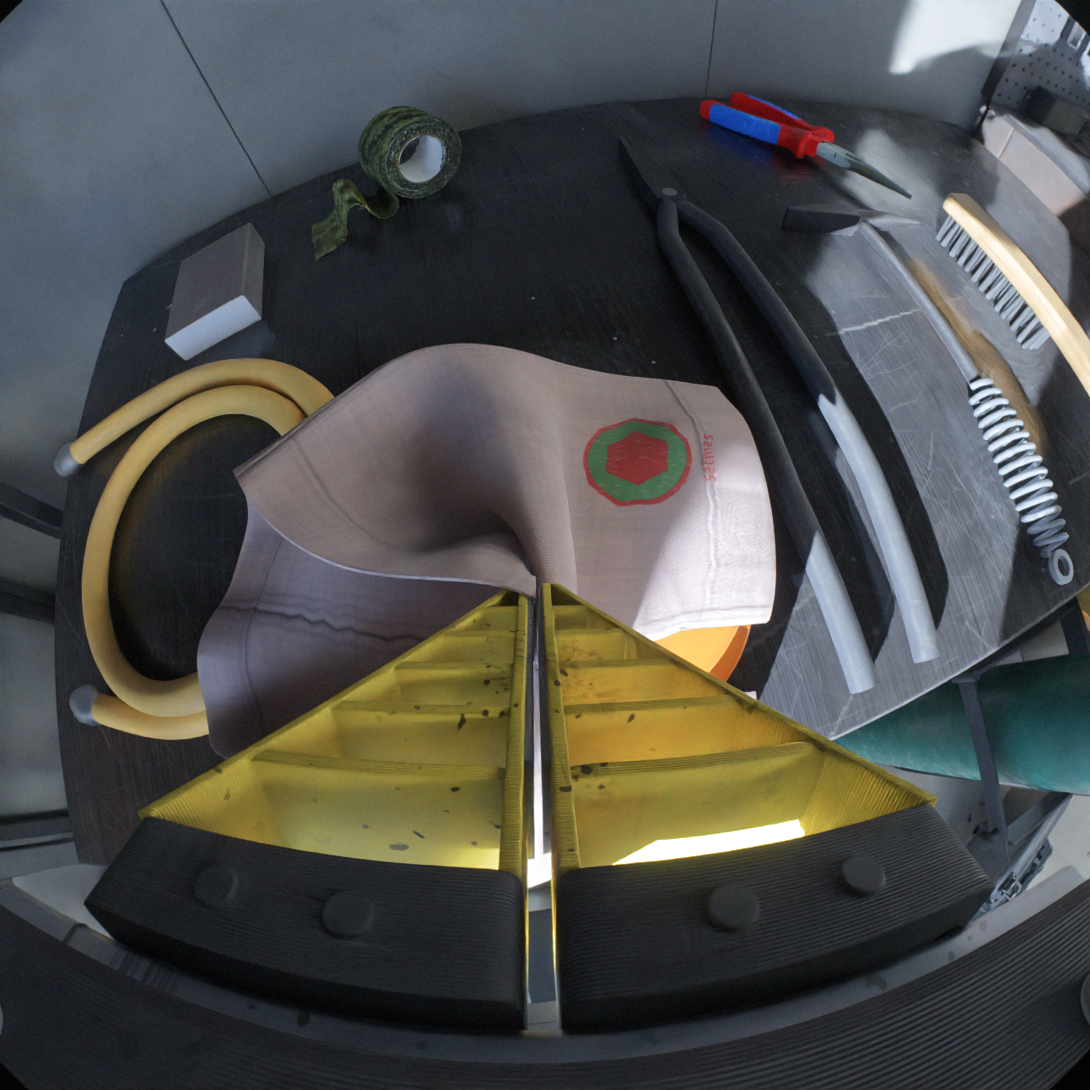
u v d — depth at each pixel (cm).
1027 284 19.4
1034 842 53.9
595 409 18.0
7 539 62.1
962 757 48.6
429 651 8.1
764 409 20.6
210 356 27.4
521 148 31.3
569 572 12.3
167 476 24.7
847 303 23.9
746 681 18.5
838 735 17.3
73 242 28.4
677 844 5.2
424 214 29.3
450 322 25.5
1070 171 23.9
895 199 27.2
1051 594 17.4
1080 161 24.7
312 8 20.2
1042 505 18.0
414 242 28.3
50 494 58.3
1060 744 31.2
